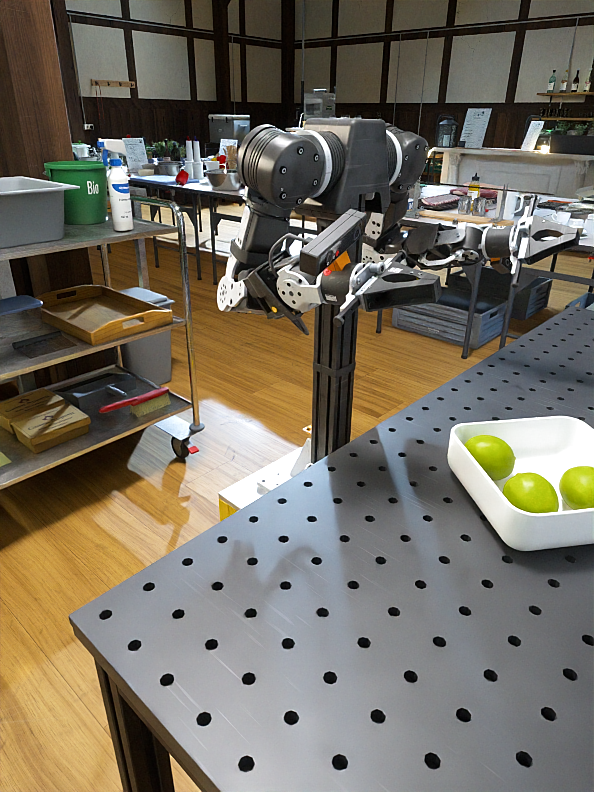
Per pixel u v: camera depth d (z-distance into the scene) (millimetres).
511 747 441
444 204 3380
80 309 2051
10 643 1446
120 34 8006
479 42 8083
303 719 460
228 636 532
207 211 7864
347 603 569
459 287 4027
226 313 3857
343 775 421
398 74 9053
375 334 3522
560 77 7543
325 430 1166
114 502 1974
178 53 8752
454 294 3689
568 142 5598
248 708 467
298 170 828
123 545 1778
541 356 1165
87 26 7646
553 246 955
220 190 4000
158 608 561
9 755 1195
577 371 1098
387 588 588
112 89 8162
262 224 868
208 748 438
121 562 1711
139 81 8425
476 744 443
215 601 570
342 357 1092
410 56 8826
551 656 516
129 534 1825
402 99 9144
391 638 532
